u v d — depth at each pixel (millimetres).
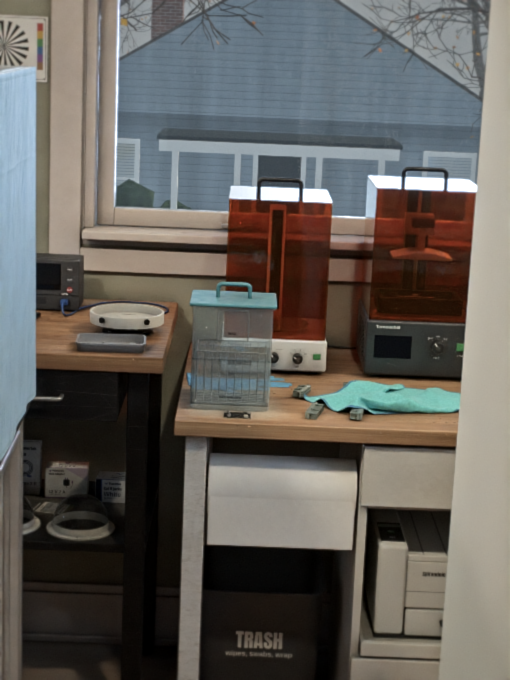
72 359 2639
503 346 1034
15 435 2330
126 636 2806
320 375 2928
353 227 3187
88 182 3126
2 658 2450
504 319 1034
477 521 1108
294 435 2557
